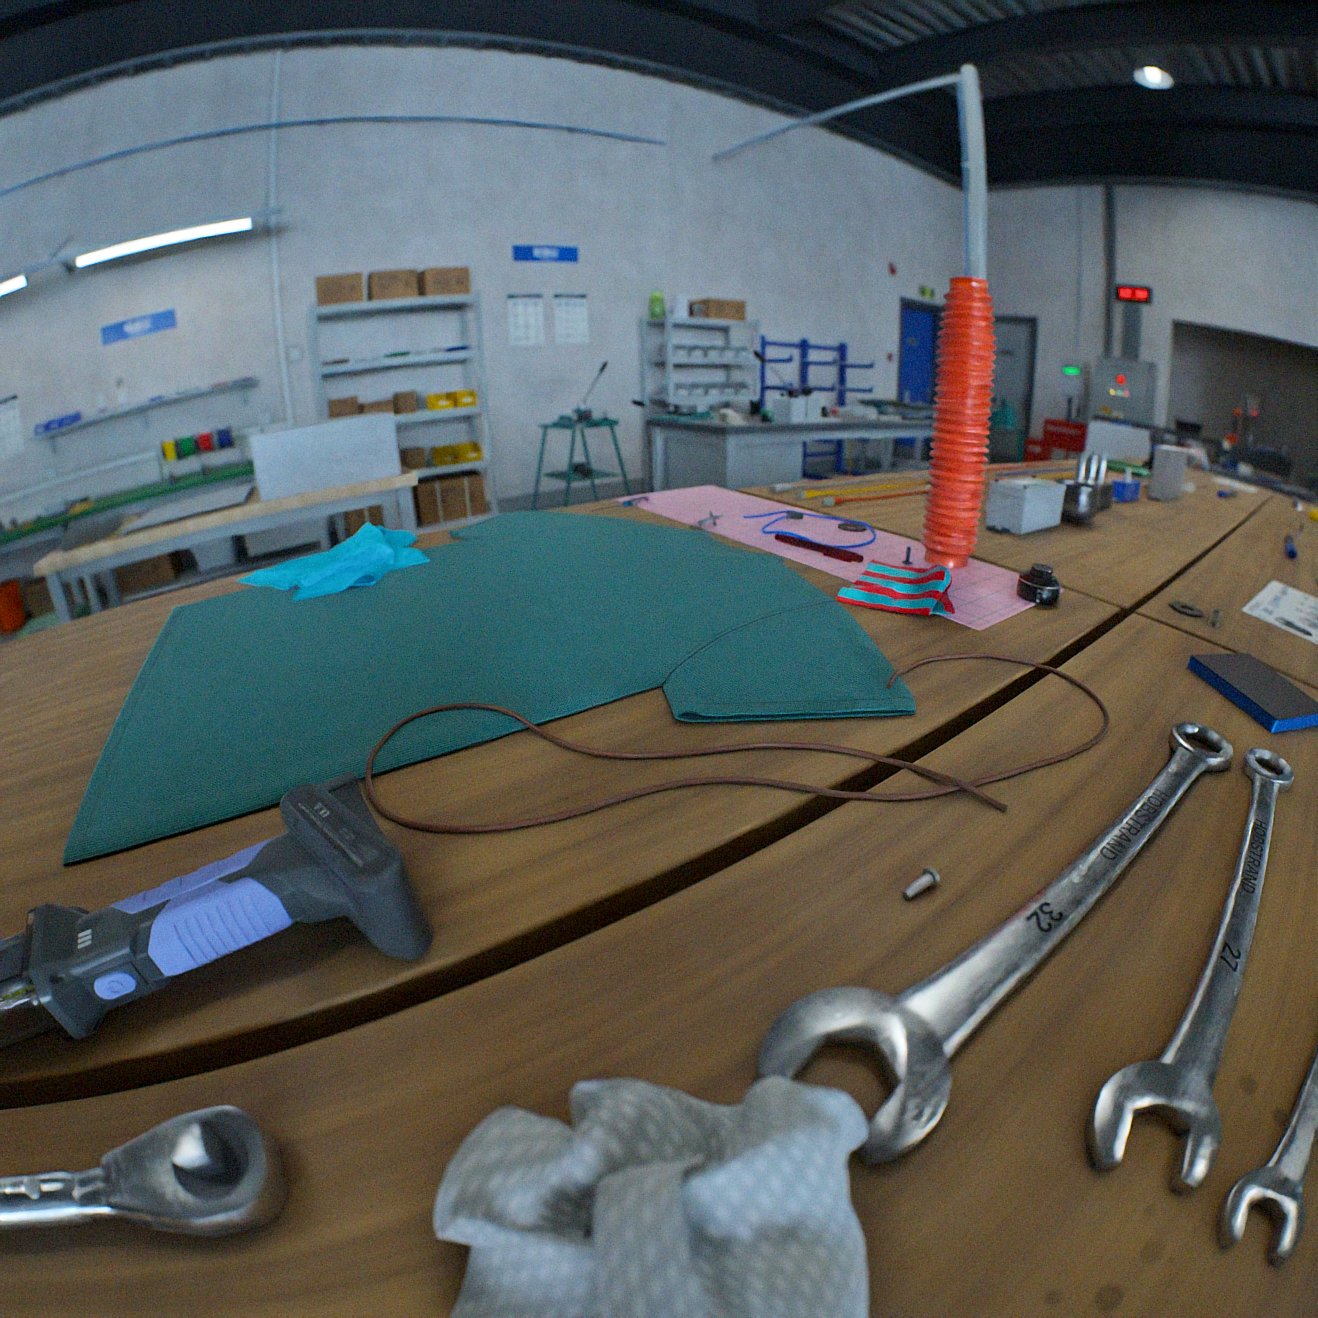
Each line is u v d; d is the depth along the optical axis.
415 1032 0.198
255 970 0.214
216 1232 0.104
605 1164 0.138
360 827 0.234
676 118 4.241
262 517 1.757
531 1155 0.131
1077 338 5.924
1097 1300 0.082
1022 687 0.457
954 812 0.305
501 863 0.286
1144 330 5.144
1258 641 0.485
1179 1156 0.114
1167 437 3.709
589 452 5.115
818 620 0.542
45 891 0.227
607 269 4.549
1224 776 0.299
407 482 1.961
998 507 0.878
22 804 0.291
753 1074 0.184
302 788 0.257
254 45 2.298
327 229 3.334
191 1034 0.178
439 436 4.385
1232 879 0.219
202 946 0.195
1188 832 0.262
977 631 0.524
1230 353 6.216
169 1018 0.182
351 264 3.532
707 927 0.248
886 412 3.738
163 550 1.599
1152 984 0.186
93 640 0.574
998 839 0.282
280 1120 0.155
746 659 0.474
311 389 3.737
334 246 3.413
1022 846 0.275
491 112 3.520
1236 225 3.621
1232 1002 0.157
